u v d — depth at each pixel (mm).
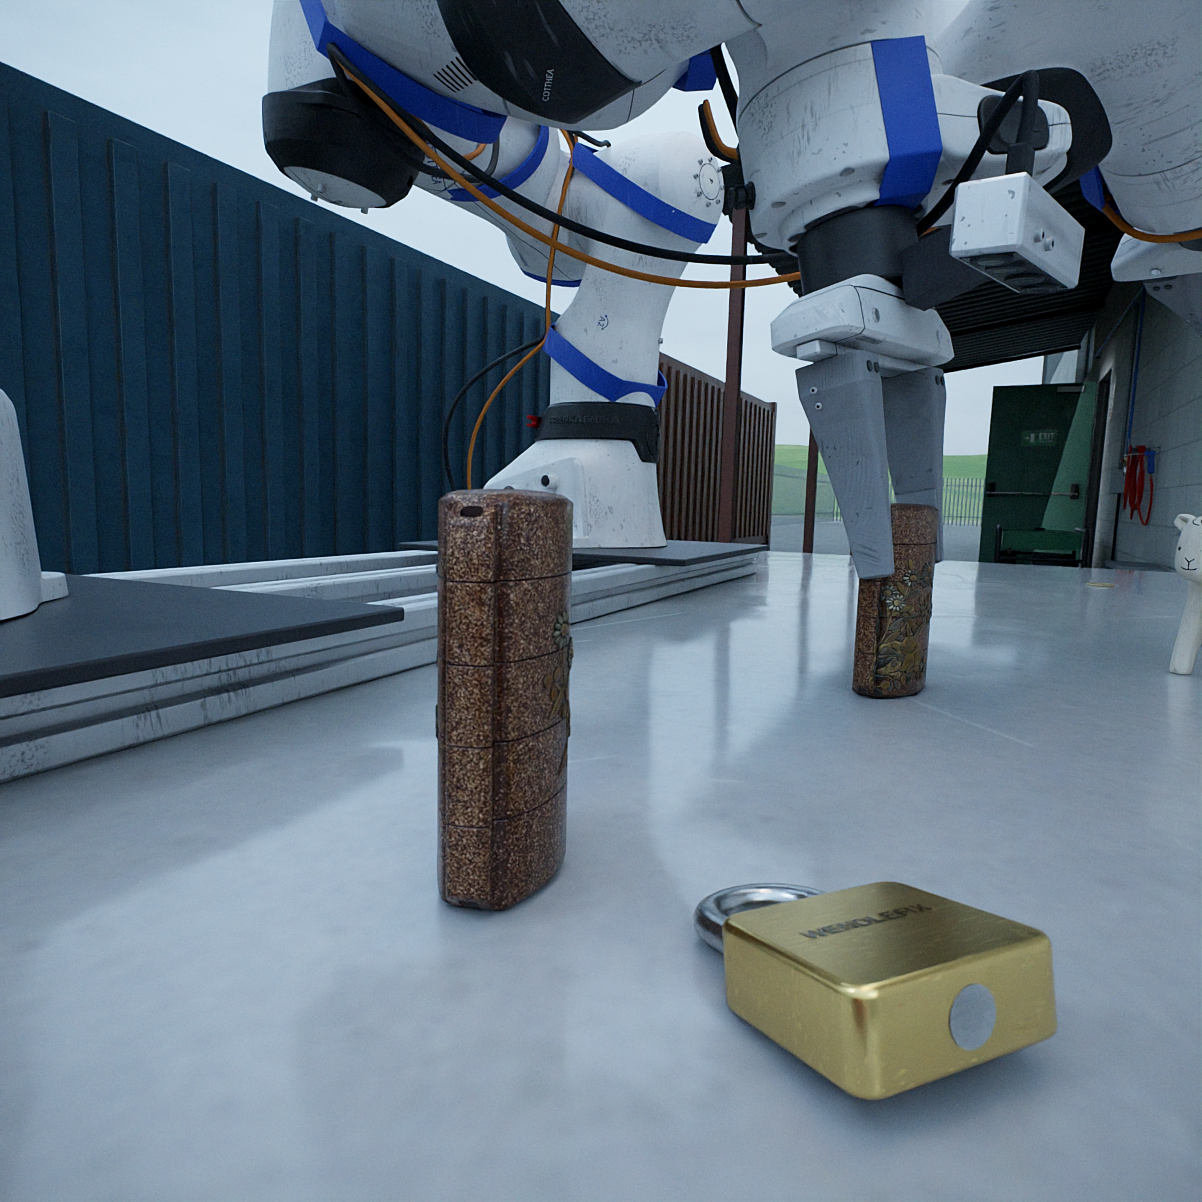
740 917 138
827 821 222
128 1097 115
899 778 259
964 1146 110
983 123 335
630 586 649
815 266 357
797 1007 119
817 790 246
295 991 140
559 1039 130
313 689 338
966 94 334
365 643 372
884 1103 118
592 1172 104
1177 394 4240
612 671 406
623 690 367
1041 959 122
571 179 788
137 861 187
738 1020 136
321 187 541
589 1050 127
